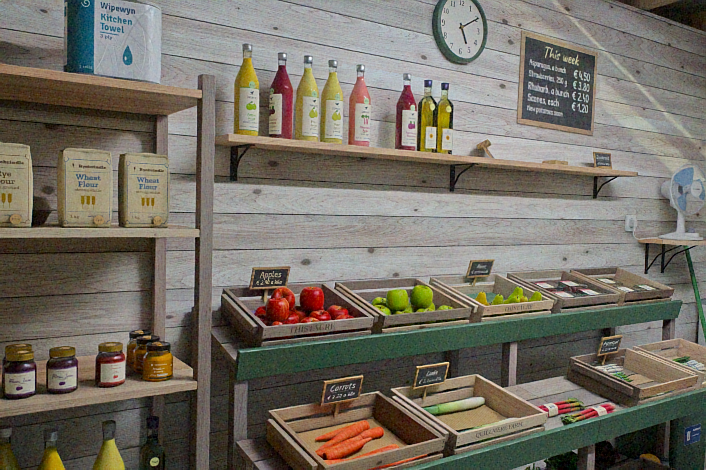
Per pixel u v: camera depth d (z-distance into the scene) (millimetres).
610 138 3145
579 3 2954
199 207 1540
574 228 3022
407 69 2402
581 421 1958
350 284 2187
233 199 2032
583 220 3058
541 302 2327
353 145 2080
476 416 1965
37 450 1745
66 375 1427
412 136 2264
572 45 2930
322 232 2227
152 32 1571
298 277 2182
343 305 2010
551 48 2847
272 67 2085
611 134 3148
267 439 1672
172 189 1919
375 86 2323
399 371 2459
